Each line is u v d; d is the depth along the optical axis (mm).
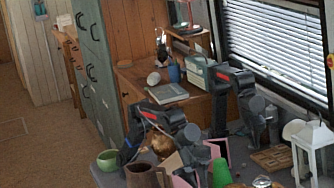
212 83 2318
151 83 3092
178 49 3672
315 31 2147
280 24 2406
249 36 2704
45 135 5201
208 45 3103
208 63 2866
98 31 3730
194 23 3363
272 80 2600
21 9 5732
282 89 2474
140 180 2129
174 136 2008
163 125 2030
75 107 5744
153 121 2112
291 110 2412
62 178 4325
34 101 5960
